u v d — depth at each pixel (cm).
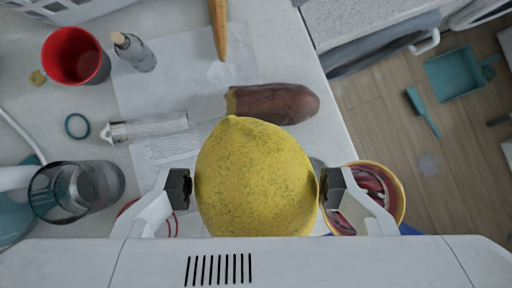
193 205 44.7
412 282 9.5
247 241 10.7
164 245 10.5
